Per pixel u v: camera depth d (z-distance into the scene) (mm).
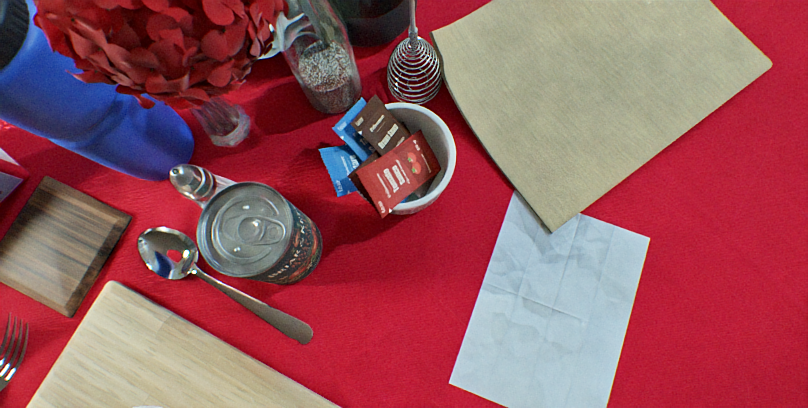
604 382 376
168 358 380
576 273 399
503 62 444
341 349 389
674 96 432
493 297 396
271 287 404
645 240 404
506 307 393
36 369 393
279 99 450
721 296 391
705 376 375
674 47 446
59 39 155
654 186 416
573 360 381
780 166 418
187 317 400
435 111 442
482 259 405
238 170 433
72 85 284
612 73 441
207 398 371
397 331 391
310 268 390
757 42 450
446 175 376
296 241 326
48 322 402
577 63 445
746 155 421
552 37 453
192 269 397
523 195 414
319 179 428
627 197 415
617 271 398
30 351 396
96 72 168
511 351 384
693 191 414
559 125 430
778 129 426
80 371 379
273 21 181
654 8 455
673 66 441
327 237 414
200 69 162
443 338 389
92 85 298
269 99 450
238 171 432
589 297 393
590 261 401
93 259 407
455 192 421
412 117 406
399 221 415
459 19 466
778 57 445
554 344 385
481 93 434
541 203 411
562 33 453
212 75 162
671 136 422
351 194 423
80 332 387
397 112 401
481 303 395
